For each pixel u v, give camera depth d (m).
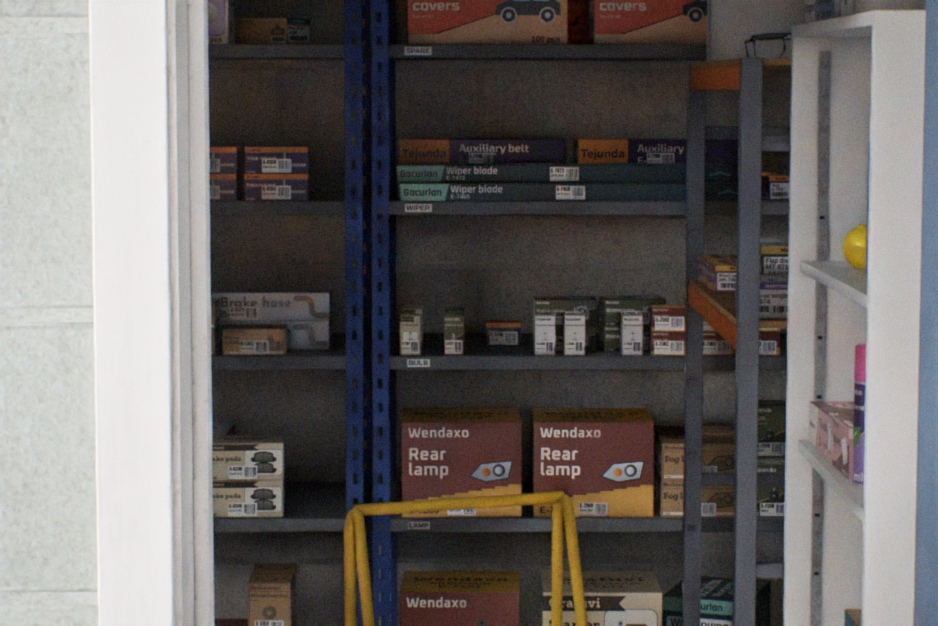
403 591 4.767
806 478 3.663
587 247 5.128
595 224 5.123
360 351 4.686
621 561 5.200
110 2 1.738
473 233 5.125
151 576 1.782
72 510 1.790
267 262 5.130
